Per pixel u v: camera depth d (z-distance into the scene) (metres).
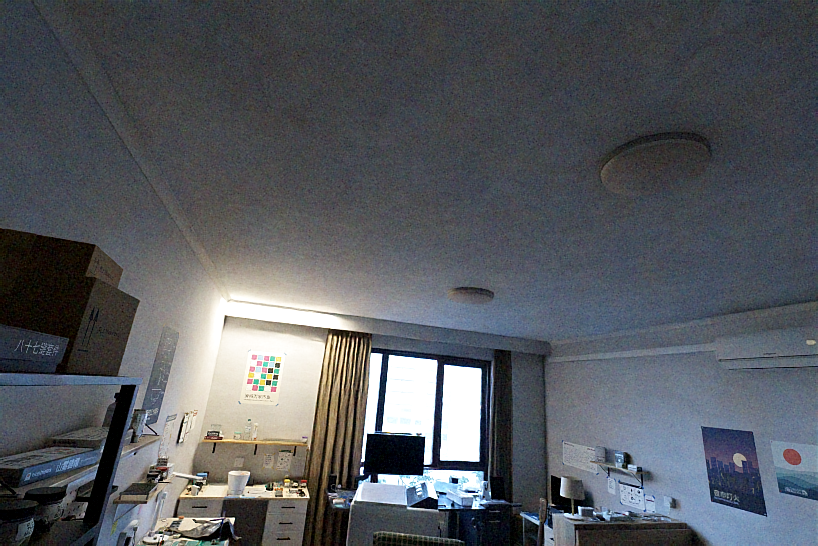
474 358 5.489
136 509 2.481
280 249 2.733
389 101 1.256
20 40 0.945
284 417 4.580
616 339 4.590
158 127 1.489
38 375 0.539
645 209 1.786
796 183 1.502
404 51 1.068
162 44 1.111
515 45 1.022
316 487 4.405
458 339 5.289
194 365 3.431
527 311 3.947
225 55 1.131
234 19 1.015
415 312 4.450
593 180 1.595
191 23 1.037
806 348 2.742
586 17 0.933
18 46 0.942
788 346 2.842
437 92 1.202
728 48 0.981
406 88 1.197
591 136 1.339
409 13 0.960
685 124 1.247
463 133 1.378
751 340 3.074
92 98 1.275
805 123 1.202
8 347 0.504
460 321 4.751
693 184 1.564
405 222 2.133
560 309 3.753
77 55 1.138
